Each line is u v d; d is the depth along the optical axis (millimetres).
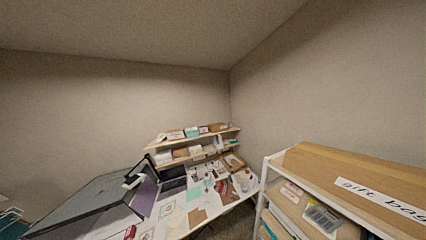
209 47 561
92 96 608
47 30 371
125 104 691
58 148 622
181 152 872
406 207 151
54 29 369
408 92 238
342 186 213
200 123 1009
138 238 543
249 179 903
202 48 565
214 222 989
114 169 807
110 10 321
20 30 362
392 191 158
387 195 164
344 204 209
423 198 141
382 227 168
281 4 350
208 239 865
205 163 1164
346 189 208
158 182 963
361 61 284
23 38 396
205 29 431
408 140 253
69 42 437
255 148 883
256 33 483
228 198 731
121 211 701
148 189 754
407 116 247
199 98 911
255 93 701
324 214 357
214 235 888
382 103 272
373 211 183
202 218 615
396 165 209
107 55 552
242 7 349
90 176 751
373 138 301
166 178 951
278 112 574
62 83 541
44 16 321
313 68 383
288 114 523
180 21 382
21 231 498
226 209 656
